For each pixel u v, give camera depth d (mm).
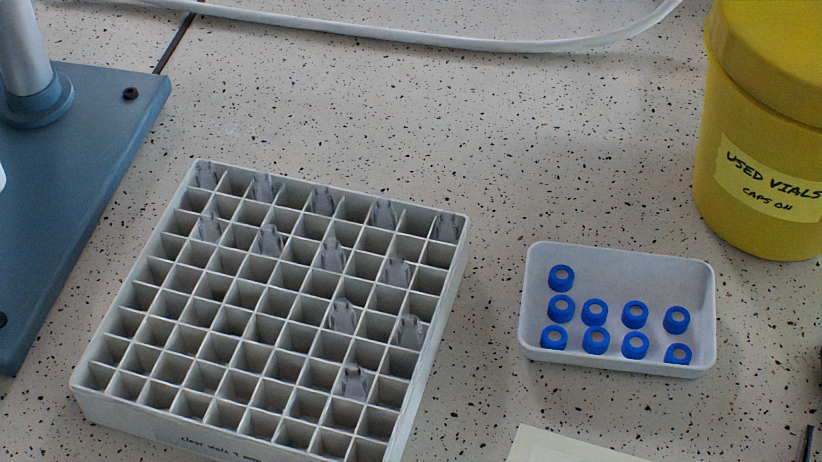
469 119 525
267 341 432
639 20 557
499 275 459
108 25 583
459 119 525
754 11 395
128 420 396
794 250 450
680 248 467
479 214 482
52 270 443
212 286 440
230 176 473
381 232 447
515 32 572
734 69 393
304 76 549
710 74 425
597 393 417
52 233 457
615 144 512
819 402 410
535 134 517
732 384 418
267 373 402
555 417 410
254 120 527
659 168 501
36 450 401
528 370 425
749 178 425
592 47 563
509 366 427
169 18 586
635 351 420
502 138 516
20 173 483
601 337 426
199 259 454
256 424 397
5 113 505
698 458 395
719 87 415
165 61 561
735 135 417
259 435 404
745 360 425
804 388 415
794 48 379
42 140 498
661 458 396
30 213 466
